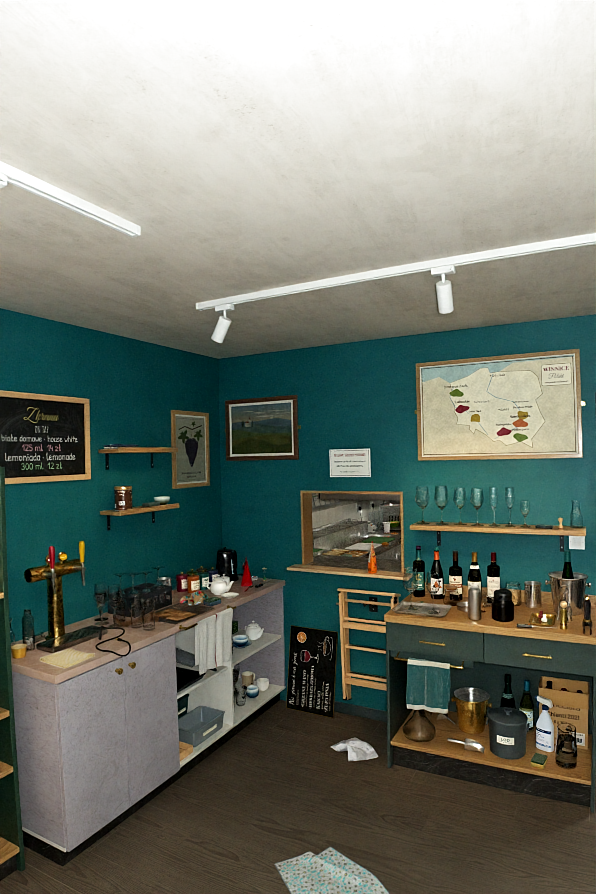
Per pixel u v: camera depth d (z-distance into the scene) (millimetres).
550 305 2843
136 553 3432
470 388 3354
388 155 1371
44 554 2842
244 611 4112
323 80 1078
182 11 886
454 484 3411
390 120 1219
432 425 3465
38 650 2545
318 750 3279
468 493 3371
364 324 3221
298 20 915
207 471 4066
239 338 3529
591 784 2576
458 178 1493
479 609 2892
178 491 3801
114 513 3124
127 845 2441
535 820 2544
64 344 2985
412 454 3535
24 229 1745
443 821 2576
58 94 1086
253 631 3853
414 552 3531
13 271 2135
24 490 2749
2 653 2269
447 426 3421
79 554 3043
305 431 3895
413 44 977
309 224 1791
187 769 3060
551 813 2588
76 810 2296
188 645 3536
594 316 3036
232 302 2590
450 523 3368
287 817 2645
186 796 2828
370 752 3225
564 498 3116
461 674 3378
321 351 3834
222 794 2845
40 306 2646
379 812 2666
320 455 3841
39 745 2314
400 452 3573
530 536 3203
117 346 3330
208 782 2957
